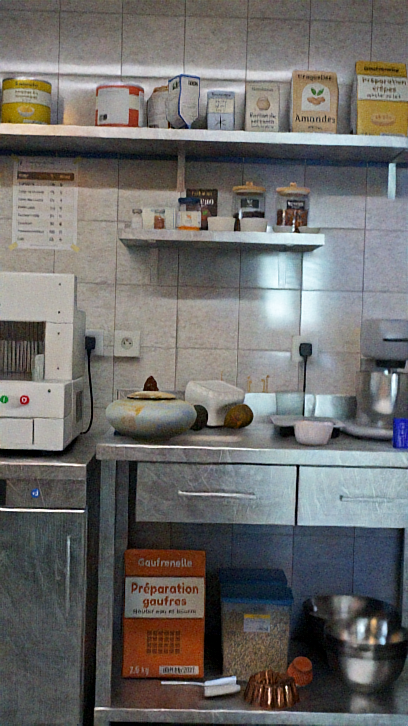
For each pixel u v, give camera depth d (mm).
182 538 3219
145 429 2530
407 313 3206
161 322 3192
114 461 2539
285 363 3204
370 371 2934
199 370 3200
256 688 2616
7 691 2506
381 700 2671
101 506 2543
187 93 2934
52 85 3158
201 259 3187
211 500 2530
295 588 3232
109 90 2986
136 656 2774
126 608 2767
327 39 3169
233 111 3014
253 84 3057
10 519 2490
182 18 3158
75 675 2507
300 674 2714
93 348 3129
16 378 2735
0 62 3152
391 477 2536
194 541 3220
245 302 3195
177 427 2546
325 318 3202
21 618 2499
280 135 2919
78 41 3155
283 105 3174
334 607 3182
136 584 2774
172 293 3189
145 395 2580
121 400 2598
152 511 2528
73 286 2773
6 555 2493
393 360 2799
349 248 3195
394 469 2535
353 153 3055
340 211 3190
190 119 2943
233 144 2964
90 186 3172
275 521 2535
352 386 3211
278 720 2570
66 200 3171
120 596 3151
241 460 2515
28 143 3046
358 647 2660
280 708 2589
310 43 3168
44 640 2503
